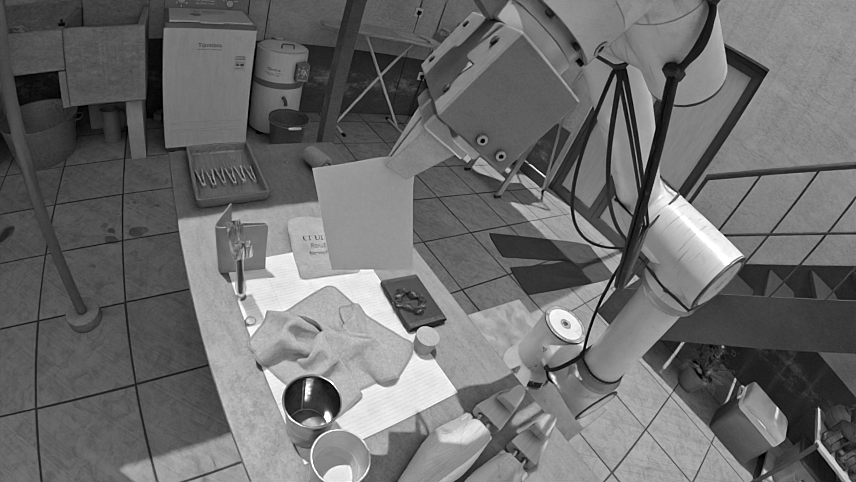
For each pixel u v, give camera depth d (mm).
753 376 2210
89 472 810
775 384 2072
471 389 672
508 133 201
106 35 1365
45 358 976
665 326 577
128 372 1110
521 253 2543
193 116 2042
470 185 3083
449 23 3298
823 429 1395
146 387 1104
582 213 3391
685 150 2552
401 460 530
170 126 1985
